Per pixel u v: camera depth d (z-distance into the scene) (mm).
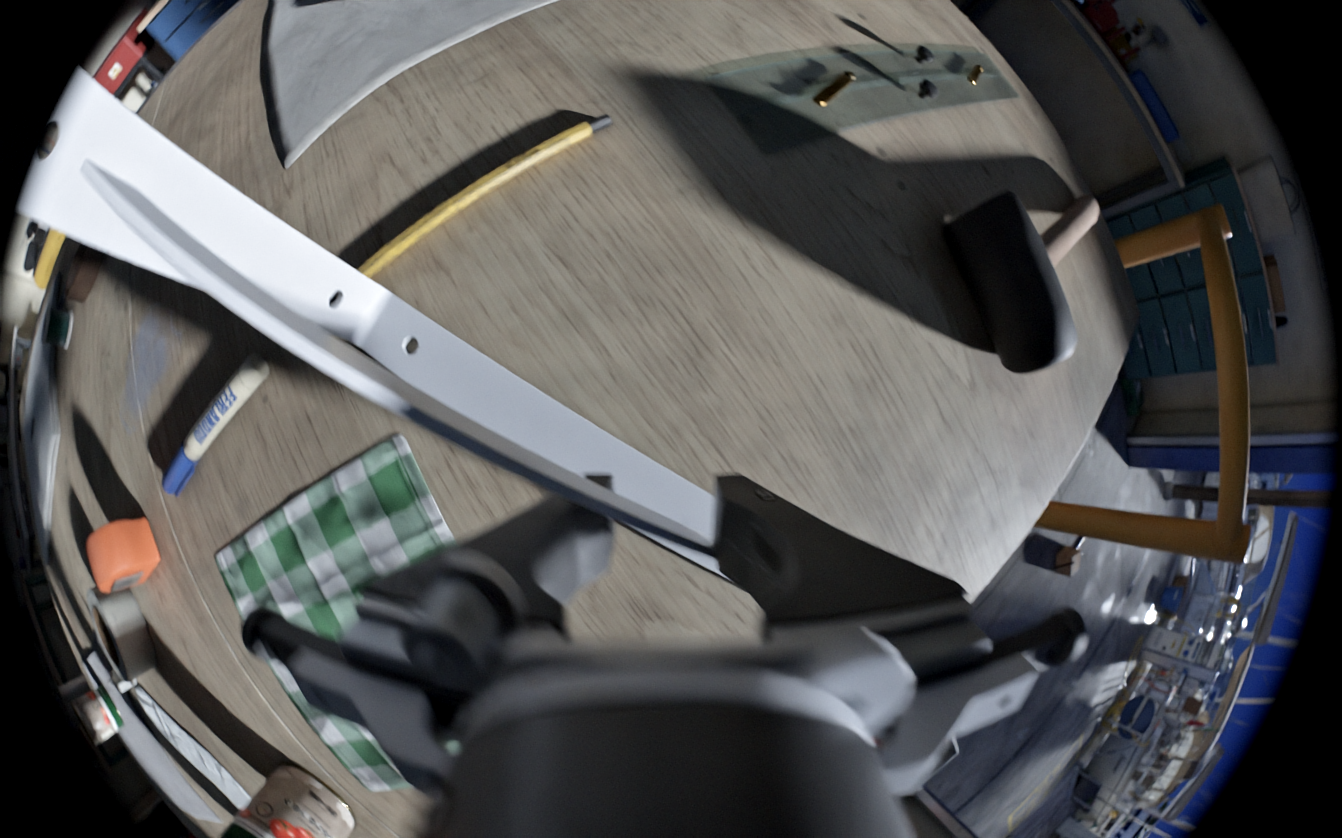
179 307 144
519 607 59
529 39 183
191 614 135
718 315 191
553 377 180
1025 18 905
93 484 109
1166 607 1565
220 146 148
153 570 128
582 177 185
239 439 153
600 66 188
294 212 162
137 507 128
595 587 178
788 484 192
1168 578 1705
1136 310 265
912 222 210
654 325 186
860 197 205
